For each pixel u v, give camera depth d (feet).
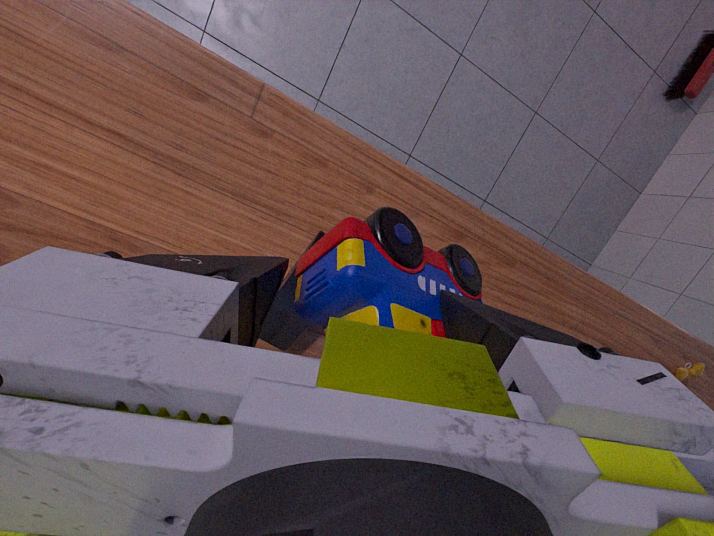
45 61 0.827
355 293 0.379
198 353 0.165
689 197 4.178
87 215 0.962
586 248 4.938
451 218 1.193
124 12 0.825
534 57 3.842
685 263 3.928
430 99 3.776
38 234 0.954
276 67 3.375
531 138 4.175
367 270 0.386
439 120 3.876
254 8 3.175
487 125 4.008
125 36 0.841
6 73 0.821
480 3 3.540
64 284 0.190
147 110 0.904
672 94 4.220
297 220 1.087
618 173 4.601
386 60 3.551
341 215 1.110
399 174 1.101
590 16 3.808
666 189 4.481
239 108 0.945
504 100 3.945
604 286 1.449
